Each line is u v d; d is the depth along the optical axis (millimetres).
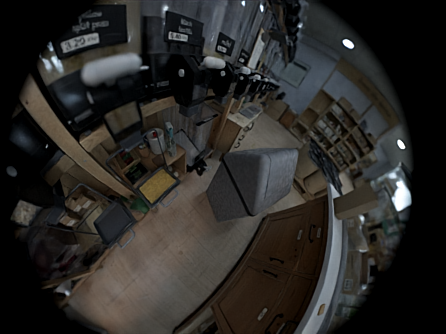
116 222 312
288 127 2618
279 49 602
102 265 470
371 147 826
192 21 107
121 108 124
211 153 1299
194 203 1029
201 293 576
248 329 151
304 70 1466
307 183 1280
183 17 89
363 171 2510
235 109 974
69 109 76
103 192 678
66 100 62
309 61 1204
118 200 362
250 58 379
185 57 165
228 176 577
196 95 253
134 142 208
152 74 178
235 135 961
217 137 1062
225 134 1027
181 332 245
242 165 440
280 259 435
